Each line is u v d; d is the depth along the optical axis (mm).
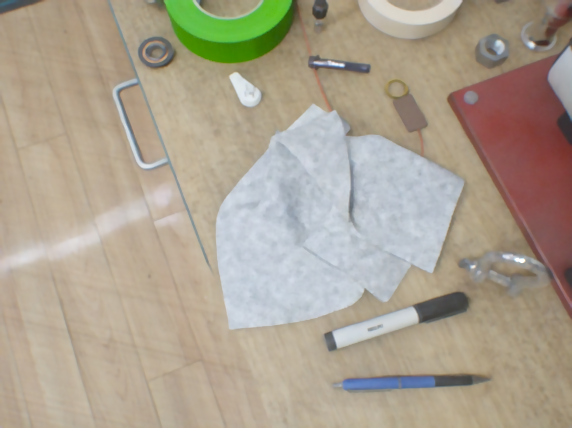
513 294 503
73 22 1630
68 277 1397
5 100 1550
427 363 500
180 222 1442
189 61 595
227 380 1322
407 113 572
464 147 565
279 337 506
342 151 530
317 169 525
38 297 1381
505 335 507
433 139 568
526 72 576
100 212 1450
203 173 556
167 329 1358
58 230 1435
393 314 498
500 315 513
